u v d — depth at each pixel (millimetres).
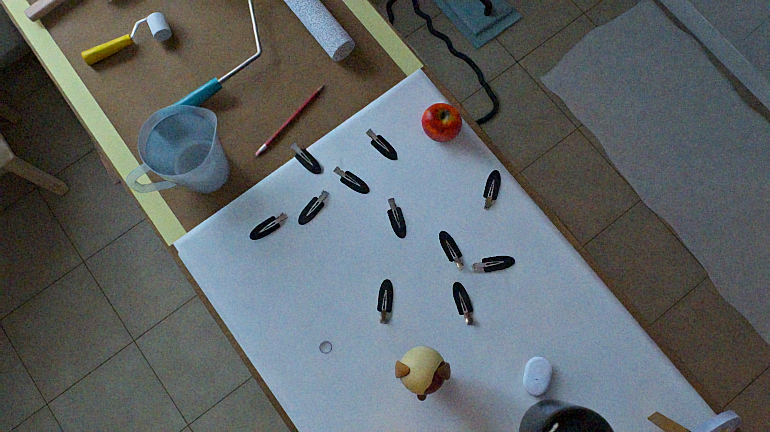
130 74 1049
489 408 905
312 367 922
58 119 1893
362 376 918
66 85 1044
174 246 972
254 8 1079
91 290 1757
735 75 1902
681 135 1855
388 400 909
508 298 945
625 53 1923
